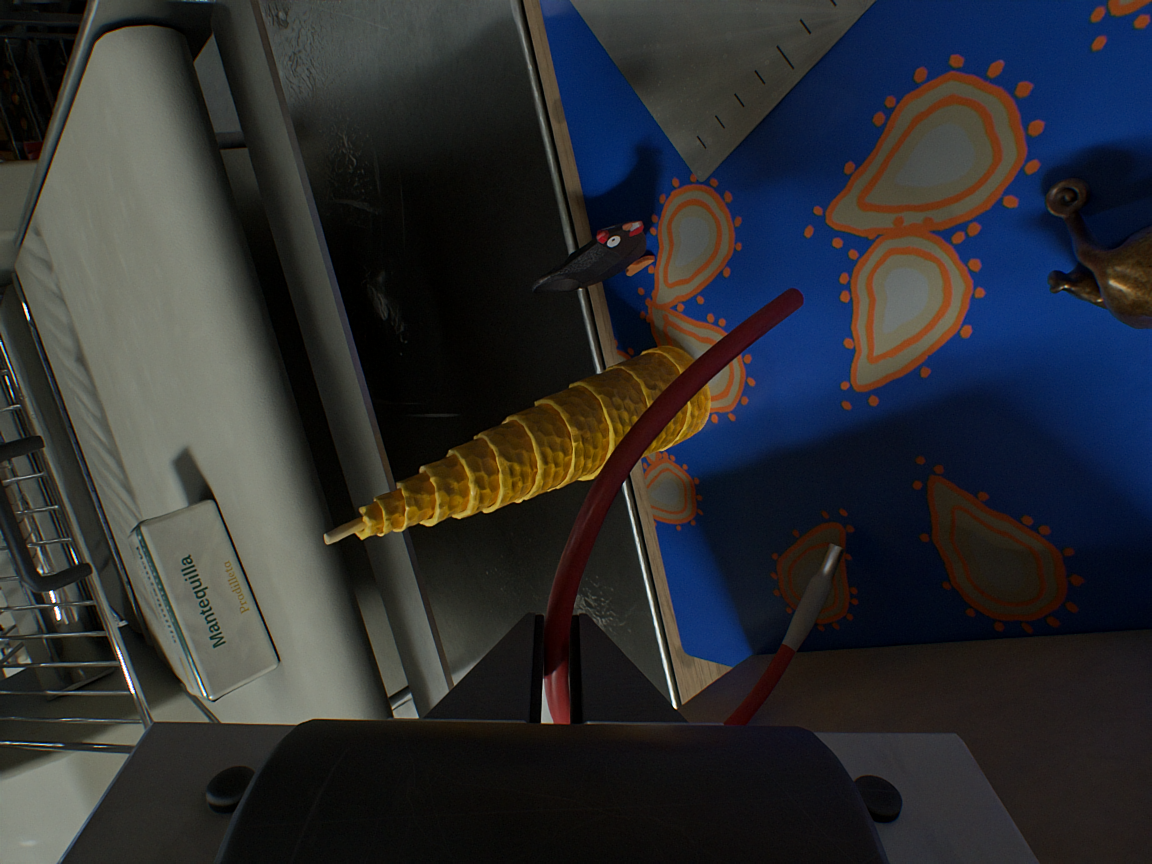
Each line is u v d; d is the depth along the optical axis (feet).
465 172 1.216
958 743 0.335
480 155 1.175
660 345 1.009
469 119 1.168
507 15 1.040
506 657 0.492
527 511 1.381
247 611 1.286
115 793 0.301
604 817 0.215
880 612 0.879
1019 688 0.652
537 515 1.361
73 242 1.566
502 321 1.262
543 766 0.234
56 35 10.413
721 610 1.078
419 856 0.203
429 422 1.554
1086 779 0.503
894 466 0.812
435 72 1.195
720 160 0.849
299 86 1.539
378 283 1.535
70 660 2.589
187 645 1.224
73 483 3.056
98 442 2.166
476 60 1.115
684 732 0.261
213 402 1.134
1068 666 0.656
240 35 0.932
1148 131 0.570
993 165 0.654
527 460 0.800
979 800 0.307
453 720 0.409
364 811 0.215
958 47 0.646
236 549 1.301
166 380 1.313
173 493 1.567
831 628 0.939
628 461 0.511
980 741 0.598
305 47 1.474
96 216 1.340
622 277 1.023
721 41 0.792
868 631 0.899
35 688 2.724
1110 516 0.670
